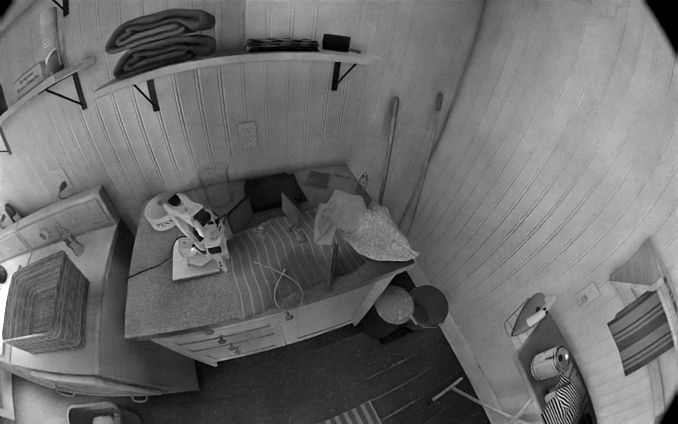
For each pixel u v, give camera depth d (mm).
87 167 547
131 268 579
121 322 555
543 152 646
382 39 678
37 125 292
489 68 749
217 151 803
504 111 768
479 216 1066
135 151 632
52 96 284
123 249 703
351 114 910
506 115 766
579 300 533
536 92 583
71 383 302
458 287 1290
